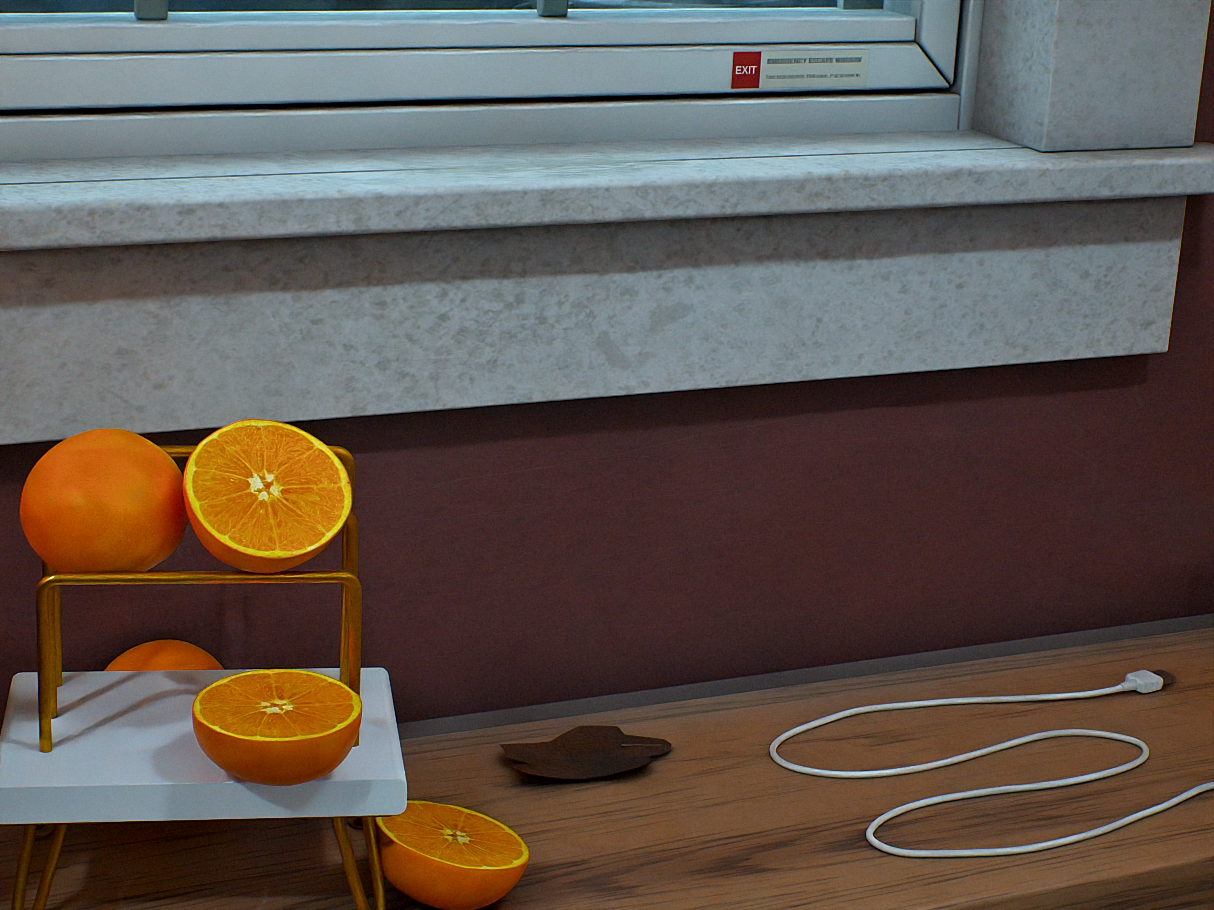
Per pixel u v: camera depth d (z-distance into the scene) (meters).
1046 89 1.294
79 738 1.044
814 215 1.255
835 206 1.228
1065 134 1.305
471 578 1.256
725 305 1.248
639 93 1.277
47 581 1.005
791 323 1.269
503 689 1.284
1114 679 1.369
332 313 1.158
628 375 1.237
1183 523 1.449
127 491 1.010
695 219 1.226
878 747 1.263
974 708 1.319
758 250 1.247
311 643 1.228
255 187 1.112
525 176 1.169
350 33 1.205
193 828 1.136
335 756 0.997
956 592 1.393
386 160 1.191
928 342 1.309
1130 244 1.346
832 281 1.271
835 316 1.279
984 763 1.251
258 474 1.021
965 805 1.201
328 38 1.201
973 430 1.363
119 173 1.127
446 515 1.239
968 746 1.270
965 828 1.176
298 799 1.017
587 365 1.225
